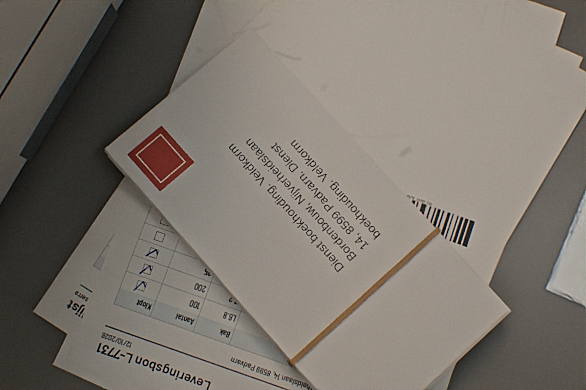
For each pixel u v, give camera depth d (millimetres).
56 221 411
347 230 398
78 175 414
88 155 416
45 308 402
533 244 417
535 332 411
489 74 426
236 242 396
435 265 397
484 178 418
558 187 422
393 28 428
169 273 406
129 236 408
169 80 423
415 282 396
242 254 395
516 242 417
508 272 415
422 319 394
